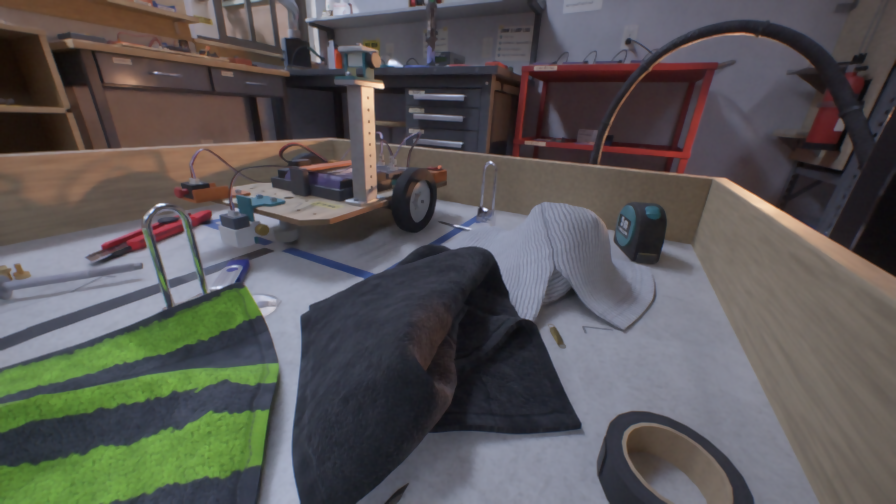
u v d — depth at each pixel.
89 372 0.194
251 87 1.853
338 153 0.731
